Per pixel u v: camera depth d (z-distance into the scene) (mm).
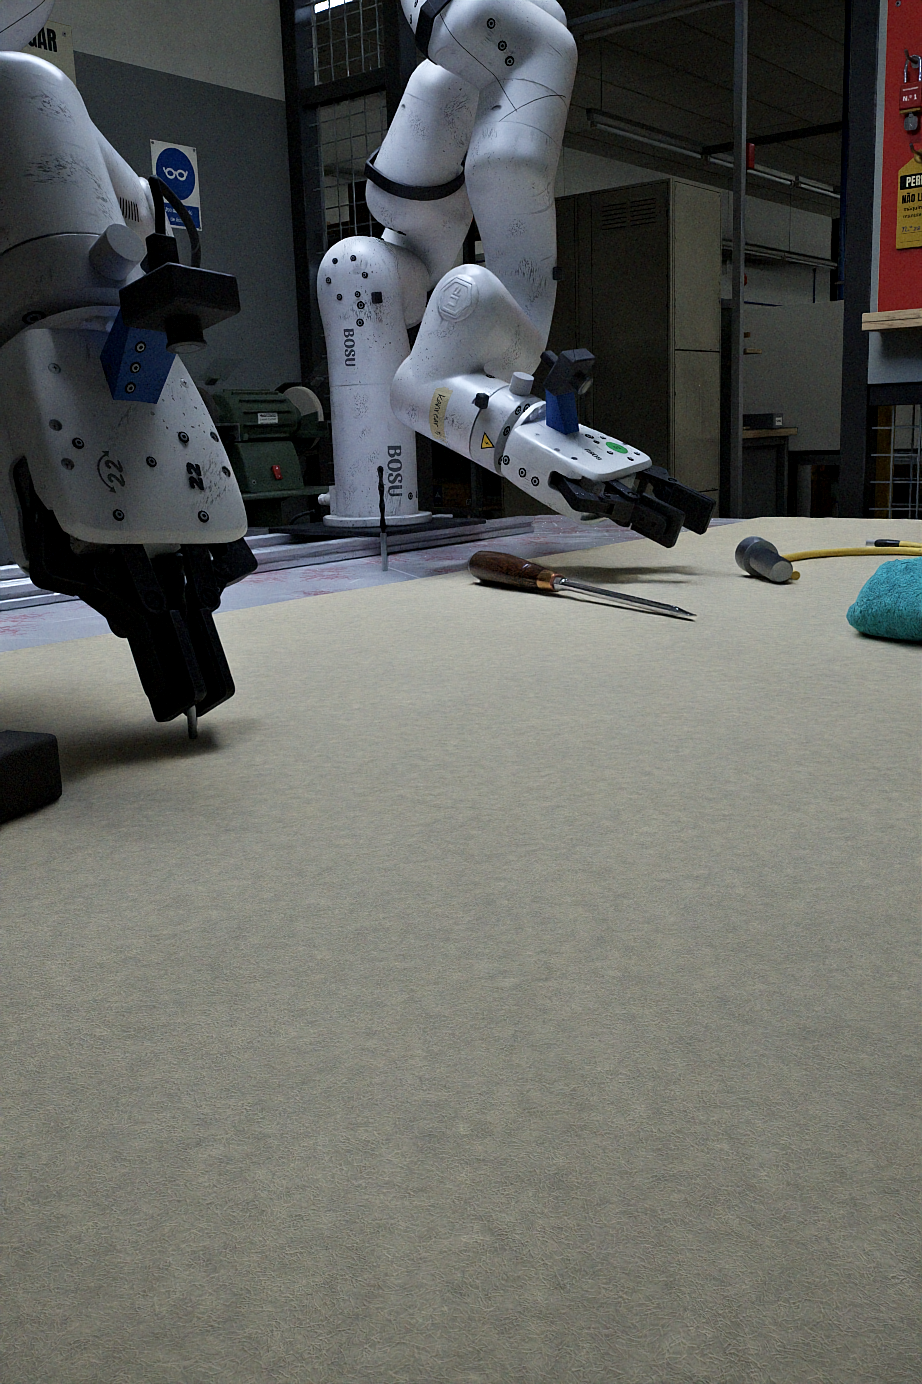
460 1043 265
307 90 3013
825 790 434
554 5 1228
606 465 1028
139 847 400
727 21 8677
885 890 341
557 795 439
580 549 1317
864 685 598
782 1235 199
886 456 2420
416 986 293
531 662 686
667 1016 274
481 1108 240
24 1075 258
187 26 2808
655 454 5279
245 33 2937
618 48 9212
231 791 459
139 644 527
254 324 3049
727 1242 198
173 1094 249
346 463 1386
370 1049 264
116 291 544
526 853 381
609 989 288
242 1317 184
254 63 2967
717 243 5362
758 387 6226
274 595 1034
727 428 5595
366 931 326
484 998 286
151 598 523
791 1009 275
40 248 534
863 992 282
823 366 6000
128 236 539
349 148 10131
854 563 1083
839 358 5944
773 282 16334
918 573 699
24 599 1011
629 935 318
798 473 8335
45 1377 172
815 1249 196
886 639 717
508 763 483
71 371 526
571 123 11472
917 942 307
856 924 319
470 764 484
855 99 2207
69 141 557
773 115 11445
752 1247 197
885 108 2159
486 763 484
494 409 1072
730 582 988
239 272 2996
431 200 1320
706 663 666
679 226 5100
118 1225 207
